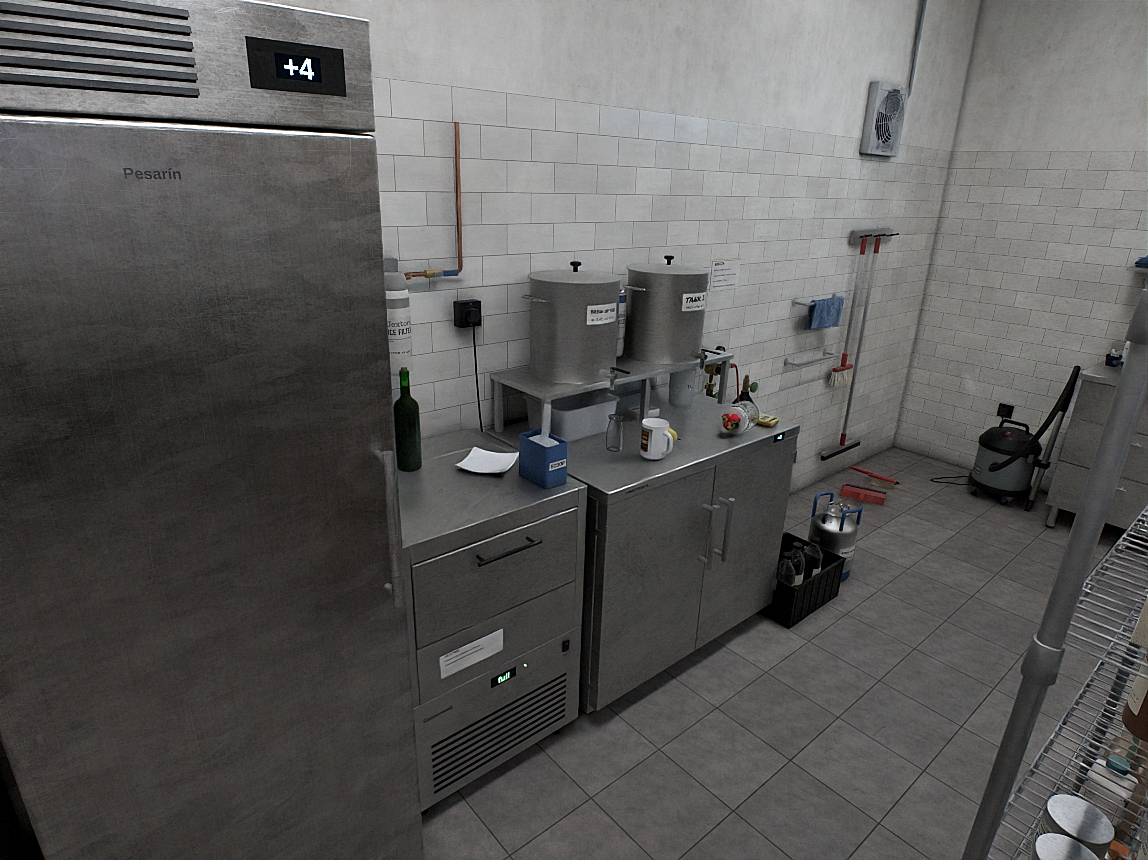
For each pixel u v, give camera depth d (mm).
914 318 4520
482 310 2287
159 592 1117
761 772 2120
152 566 1098
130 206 942
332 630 1357
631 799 2015
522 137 2197
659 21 2423
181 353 1038
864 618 2903
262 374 1127
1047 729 2311
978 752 2211
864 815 1978
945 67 3853
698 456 2218
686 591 2362
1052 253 3908
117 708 1124
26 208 869
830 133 3299
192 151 972
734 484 2366
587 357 2196
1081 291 3837
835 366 3993
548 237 2378
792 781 2090
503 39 2056
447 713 1831
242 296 1072
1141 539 3632
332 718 1417
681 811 1980
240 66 983
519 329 2411
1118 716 2374
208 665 1208
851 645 2728
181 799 1246
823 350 3848
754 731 2282
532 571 1886
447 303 2193
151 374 1019
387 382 1281
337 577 1330
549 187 2321
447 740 1861
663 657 2388
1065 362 3969
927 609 2976
